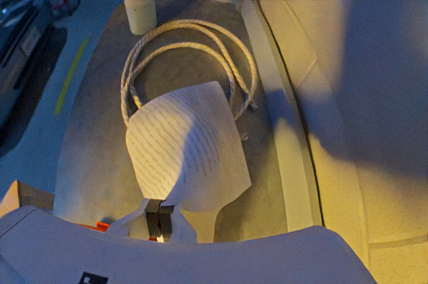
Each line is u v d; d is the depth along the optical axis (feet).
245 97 0.904
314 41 0.578
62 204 0.520
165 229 0.298
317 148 0.616
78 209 0.539
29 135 2.932
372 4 0.251
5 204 0.479
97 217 0.554
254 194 0.717
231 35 1.062
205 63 0.950
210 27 1.101
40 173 2.725
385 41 0.243
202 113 0.561
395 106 0.244
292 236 0.196
